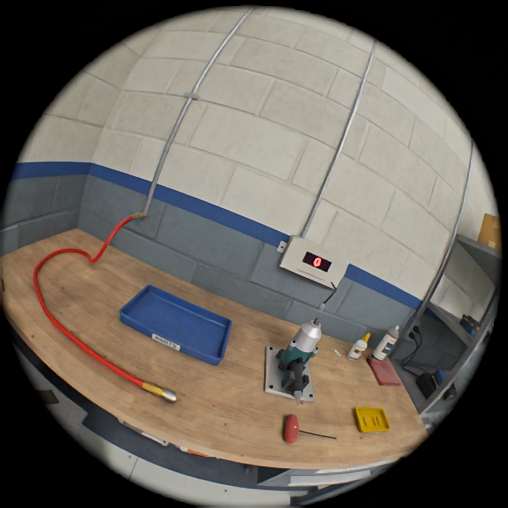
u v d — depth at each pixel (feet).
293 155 2.526
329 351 2.739
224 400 1.518
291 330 2.929
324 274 2.738
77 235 2.740
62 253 2.170
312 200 2.663
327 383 2.100
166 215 2.829
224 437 1.181
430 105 2.008
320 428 1.467
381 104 2.177
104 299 1.944
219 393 1.569
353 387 2.129
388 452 1.174
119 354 1.469
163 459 2.157
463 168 2.233
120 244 2.987
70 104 1.550
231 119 2.440
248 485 2.133
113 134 2.527
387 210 2.617
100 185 2.754
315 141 2.463
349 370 2.443
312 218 2.662
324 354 2.634
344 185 2.576
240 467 2.482
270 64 2.159
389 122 2.246
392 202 2.569
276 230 2.795
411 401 2.004
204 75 2.195
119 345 1.552
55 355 1.062
